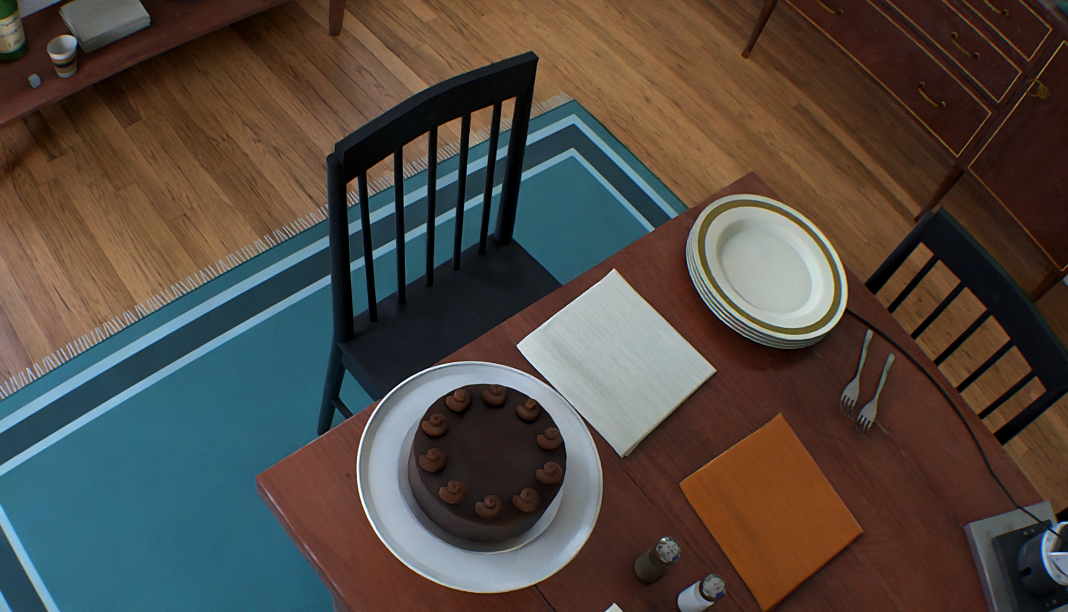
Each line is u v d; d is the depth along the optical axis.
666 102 2.613
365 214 1.352
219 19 2.230
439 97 1.270
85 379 1.934
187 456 1.885
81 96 2.335
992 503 1.226
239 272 2.116
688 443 1.202
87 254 2.094
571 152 2.441
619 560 1.111
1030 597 1.119
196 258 2.127
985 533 1.177
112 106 2.328
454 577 0.963
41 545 1.745
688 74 2.698
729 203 1.359
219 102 2.376
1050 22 1.778
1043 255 2.160
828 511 1.177
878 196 2.578
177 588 1.750
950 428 1.279
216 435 1.917
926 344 2.325
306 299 2.105
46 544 1.748
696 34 2.812
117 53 2.131
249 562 1.798
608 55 2.680
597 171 2.421
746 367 1.274
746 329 1.268
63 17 2.132
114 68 2.104
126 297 2.052
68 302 2.025
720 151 2.546
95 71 2.093
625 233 2.329
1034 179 2.070
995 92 2.042
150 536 1.792
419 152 2.373
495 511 0.924
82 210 2.153
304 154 2.321
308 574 1.804
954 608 1.133
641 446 1.190
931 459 1.247
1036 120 1.972
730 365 1.272
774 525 1.156
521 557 0.983
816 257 1.341
